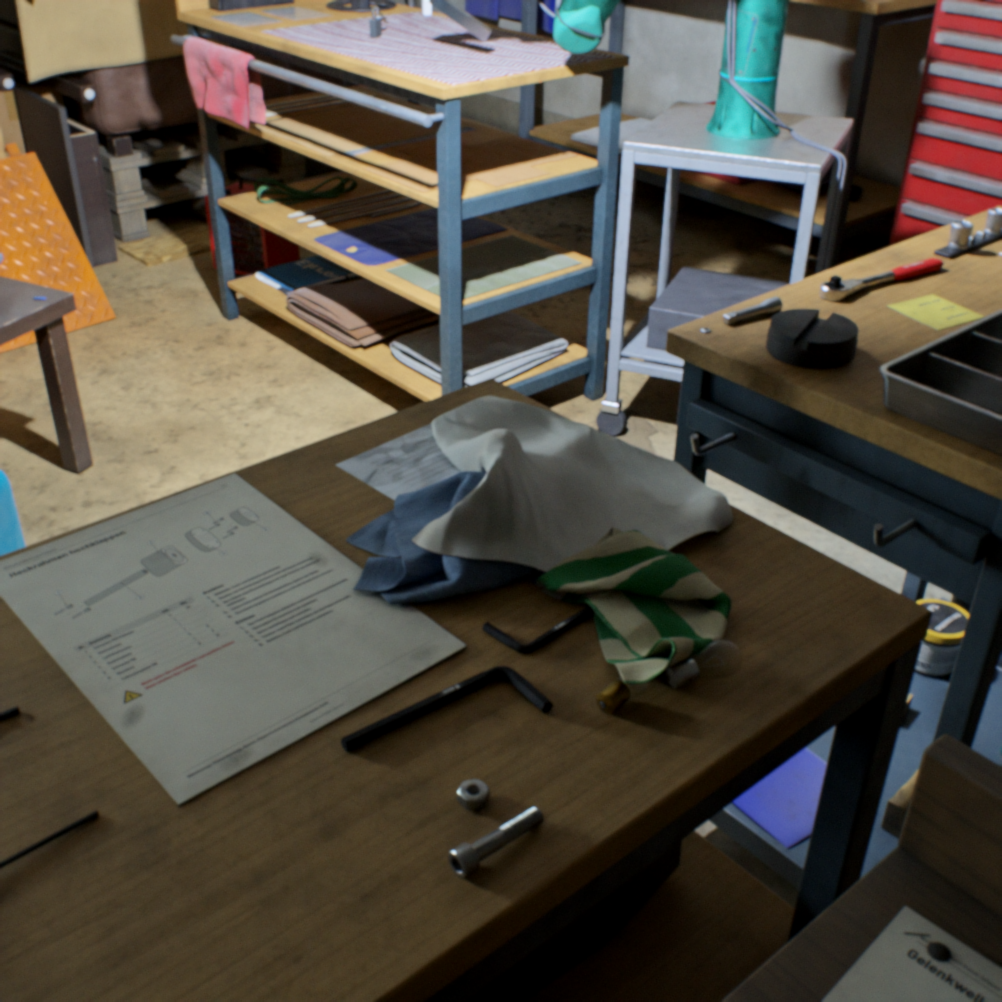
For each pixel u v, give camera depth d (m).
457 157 2.339
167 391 2.978
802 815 1.567
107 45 3.571
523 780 0.661
